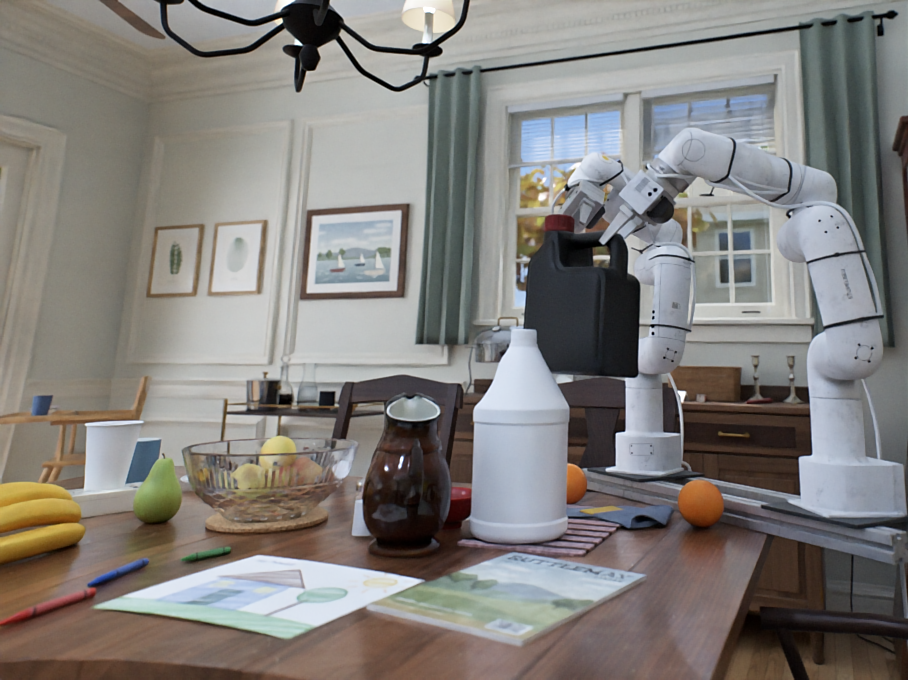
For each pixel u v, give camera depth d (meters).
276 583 0.885
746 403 2.892
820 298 1.118
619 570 0.948
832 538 1.105
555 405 1.130
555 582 0.890
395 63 4.344
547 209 3.932
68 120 4.459
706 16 3.749
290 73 4.593
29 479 4.204
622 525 1.223
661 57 3.812
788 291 3.395
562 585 0.878
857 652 2.807
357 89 4.427
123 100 4.798
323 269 4.258
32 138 4.260
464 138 4.036
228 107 4.740
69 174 4.445
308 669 0.647
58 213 4.374
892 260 3.275
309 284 4.272
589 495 1.533
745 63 3.643
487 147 4.043
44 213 4.289
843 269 1.110
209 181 4.681
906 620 1.111
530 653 0.683
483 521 1.093
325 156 4.417
